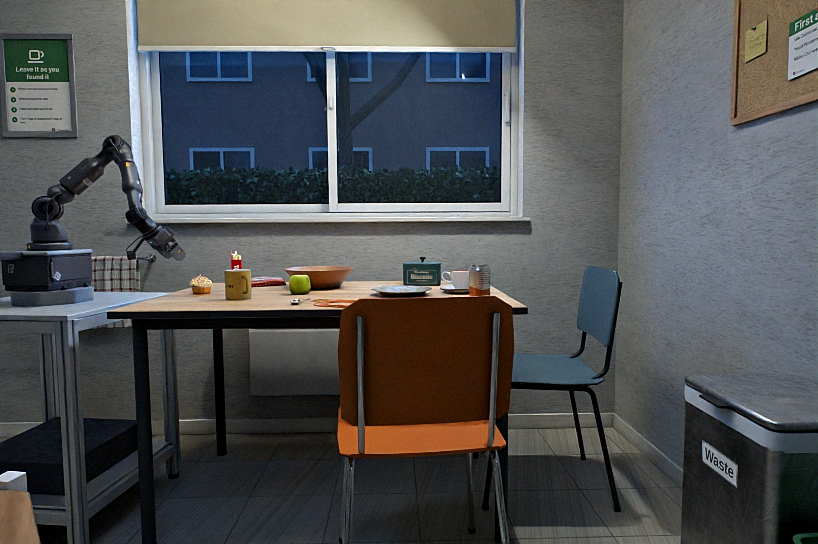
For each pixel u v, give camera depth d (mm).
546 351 2556
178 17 2435
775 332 1487
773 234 1491
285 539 1663
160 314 1511
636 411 2351
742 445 1085
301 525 1741
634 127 2347
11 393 2495
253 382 2444
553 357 2152
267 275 2490
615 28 2453
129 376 2505
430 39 2475
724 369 1719
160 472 2130
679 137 1978
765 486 1018
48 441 1813
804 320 1381
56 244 1753
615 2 2445
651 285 2204
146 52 2501
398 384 1187
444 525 1736
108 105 2412
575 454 2276
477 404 1223
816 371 1343
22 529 374
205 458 2257
